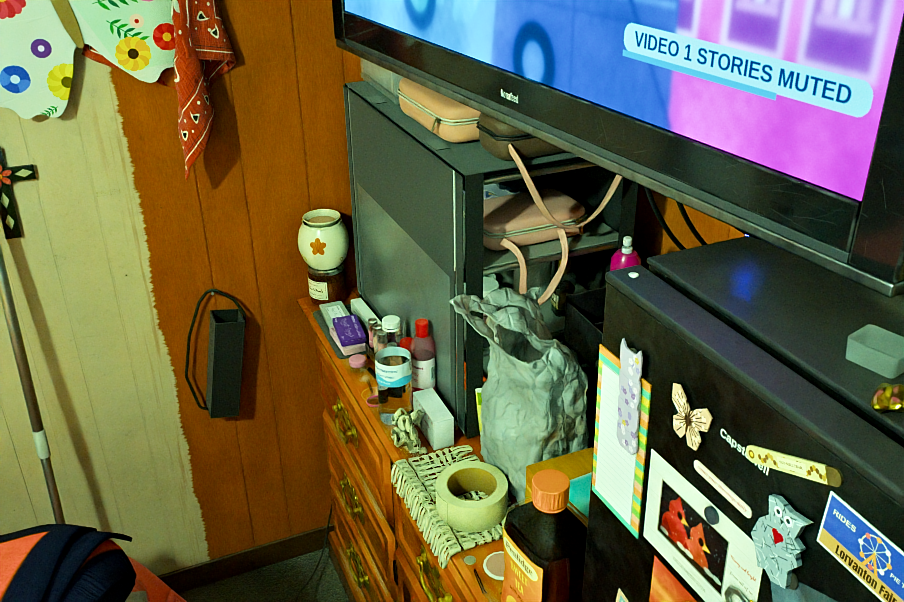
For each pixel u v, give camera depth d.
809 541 0.669
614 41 0.948
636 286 0.836
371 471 1.763
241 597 2.286
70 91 1.684
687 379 0.773
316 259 1.918
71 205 1.776
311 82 1.865
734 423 0.724
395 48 1.388
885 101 0.688
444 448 1.536
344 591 2.299
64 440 1.993
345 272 2.096
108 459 2.058
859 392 0.668
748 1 0.783
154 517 2.179
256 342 2.082
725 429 0.737
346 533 2.147
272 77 1.827
